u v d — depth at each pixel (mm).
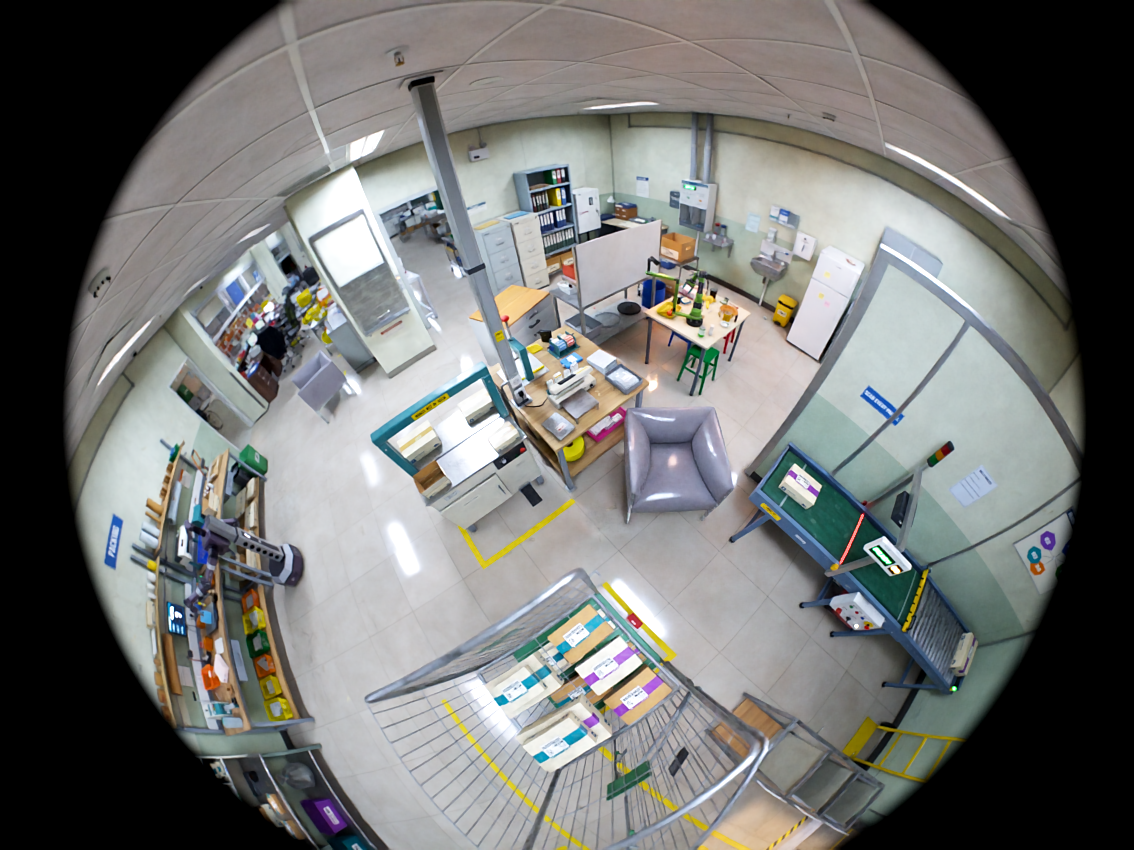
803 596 1694
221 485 1905
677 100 1771
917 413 890
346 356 3782
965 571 621
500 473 2139
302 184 1427
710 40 378
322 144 773
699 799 236
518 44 468
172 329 1706
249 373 3594
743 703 1237
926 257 1366
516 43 457
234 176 392
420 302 4911
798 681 1262
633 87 1324
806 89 558
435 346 4057
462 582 2137
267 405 3999
